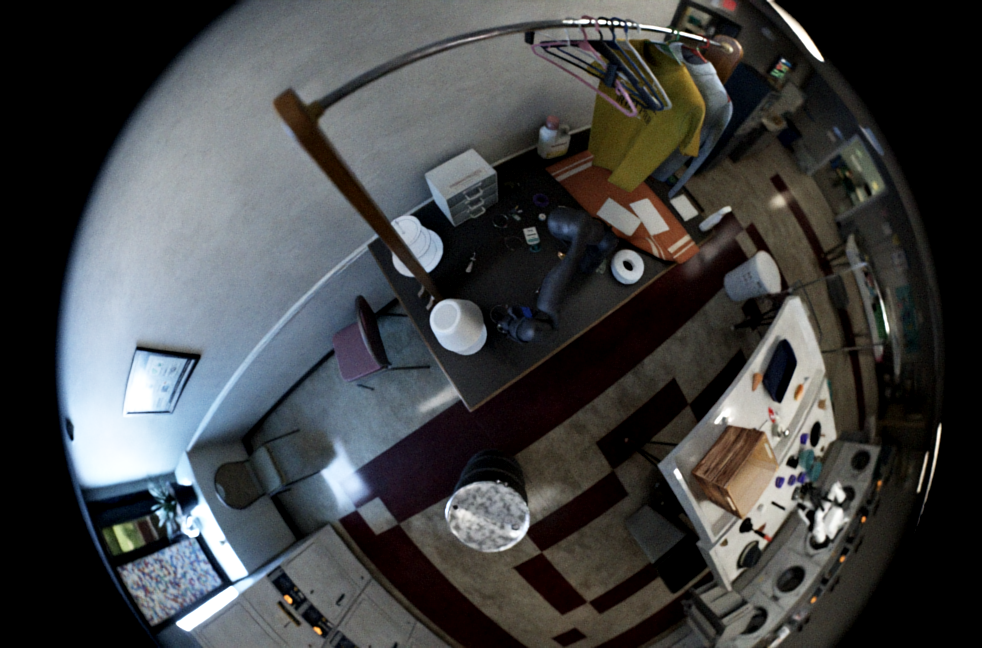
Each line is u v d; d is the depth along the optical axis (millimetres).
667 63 415
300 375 2093
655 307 2213
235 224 644
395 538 2113
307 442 2187
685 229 1322
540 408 2175
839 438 2007
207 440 1520
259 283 992
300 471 2168
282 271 1061
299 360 1883
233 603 637
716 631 1156
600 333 2206
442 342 1005
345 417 2198
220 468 1386
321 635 1038
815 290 2189
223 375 1225
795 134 1885
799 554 1379
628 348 2194
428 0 302
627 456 2132
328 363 2233
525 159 1366
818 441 1234
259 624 685
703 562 1360
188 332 762
